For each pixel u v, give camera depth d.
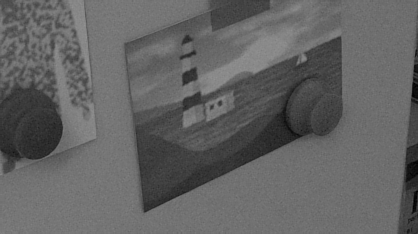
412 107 1.242
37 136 0.465
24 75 0.476
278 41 0.561
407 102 0.644
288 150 0.595
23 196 0.499
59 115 0.494
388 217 0.670
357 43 0.600
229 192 0.578
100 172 0.521
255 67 0.557
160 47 0.516
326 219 0.634
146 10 0.505
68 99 0.494
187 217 0.566
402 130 0.650
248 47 0.549
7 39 0.465
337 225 0.643
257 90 0.563
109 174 0.525
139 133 0.525
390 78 0.627
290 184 0.605
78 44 0.487
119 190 0.532
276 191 0.600
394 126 0.644
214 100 0.548
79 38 0.486
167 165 0.543
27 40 0.471
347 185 0.636
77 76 0.493
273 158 0.590
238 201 0.585
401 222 1.493
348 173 0.632
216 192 0.572
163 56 0.518
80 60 0.491
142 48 0.509
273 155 0.589
